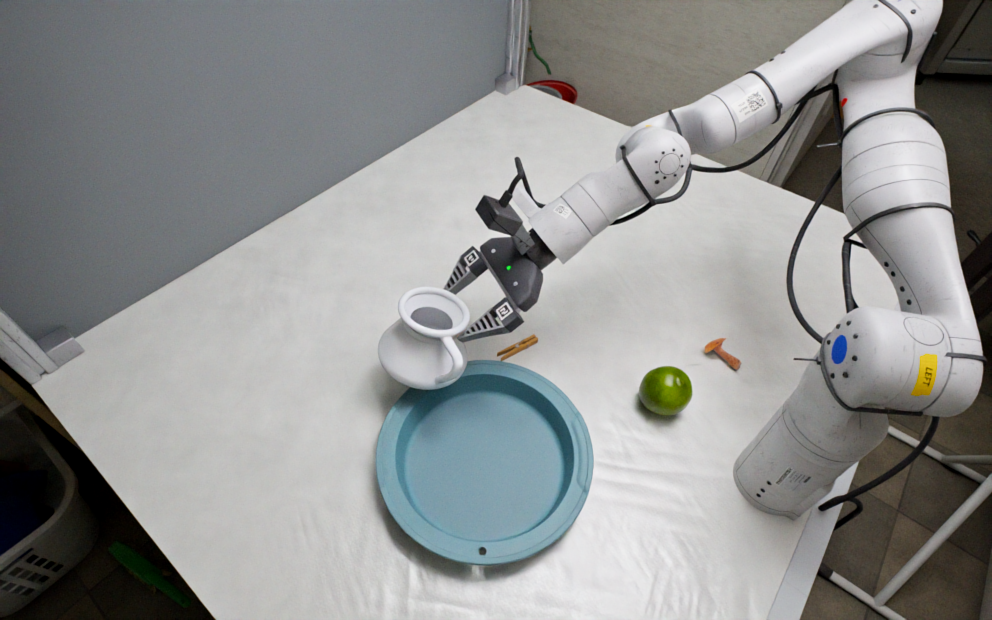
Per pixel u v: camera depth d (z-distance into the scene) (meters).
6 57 0.625
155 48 0.741
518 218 0.634
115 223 0.815
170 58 0.762
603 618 0.614
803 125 2.157
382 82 1.092
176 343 0.853
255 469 0.720
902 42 0.615
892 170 0.547
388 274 0.963
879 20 0.609
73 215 0.764
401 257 0.992
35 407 1.001
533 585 0.634
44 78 0.662
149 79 0.754
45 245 0.755
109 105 0.731
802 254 1.022
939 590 1.377
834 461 0.576
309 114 0.992
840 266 1.003
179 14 0.743
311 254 0.992
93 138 0.736
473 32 1.232
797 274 0.986
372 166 1.177
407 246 1.012
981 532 1.476
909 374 0.468
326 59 0.963
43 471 1.493
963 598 1.366
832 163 2.631
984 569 1.413
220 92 0.842
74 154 0.727
